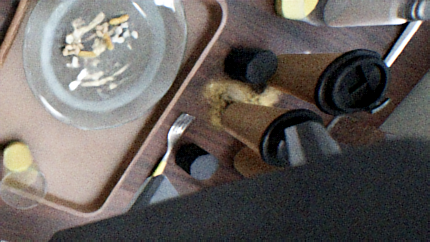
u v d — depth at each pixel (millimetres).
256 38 472
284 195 53
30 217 557
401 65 510
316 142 83
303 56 440
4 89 463
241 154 534
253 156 511
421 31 491
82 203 550
